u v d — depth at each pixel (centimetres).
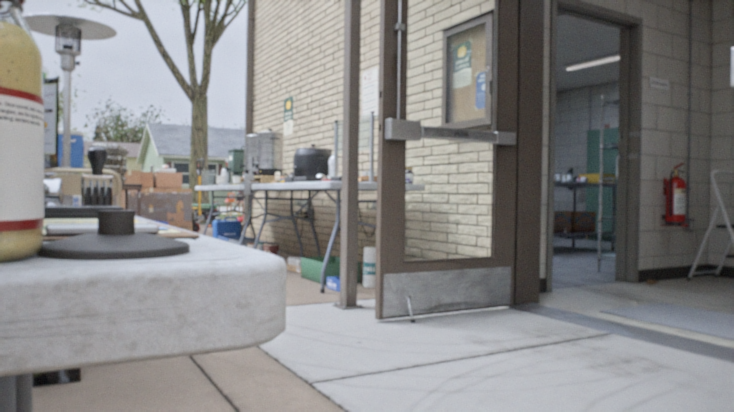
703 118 485.9
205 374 205.2
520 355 233.4
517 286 340.6
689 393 187.6
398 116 289.5
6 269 25.1
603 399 182.0
